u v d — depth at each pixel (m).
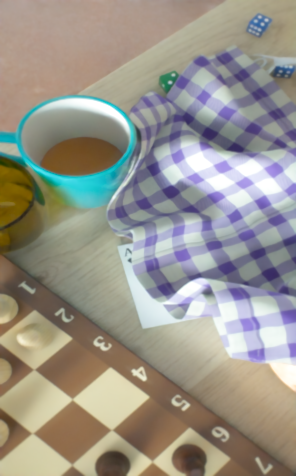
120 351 0.415
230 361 0.429
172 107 0.465
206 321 0.437
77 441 0.395
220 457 0.397
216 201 0.460
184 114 0.480
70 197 0.419
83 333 0.417
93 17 1.385
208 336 0.434
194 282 0.401
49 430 0.396
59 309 0.422
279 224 0.434
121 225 0.427
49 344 0.414
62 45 1.357
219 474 0.393
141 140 0.394
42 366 0.409
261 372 0.428
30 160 0.368
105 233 0.454
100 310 0.436
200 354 0.430
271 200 0.450
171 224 0.430
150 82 0.498
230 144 0.470
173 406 0.405
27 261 0.444
